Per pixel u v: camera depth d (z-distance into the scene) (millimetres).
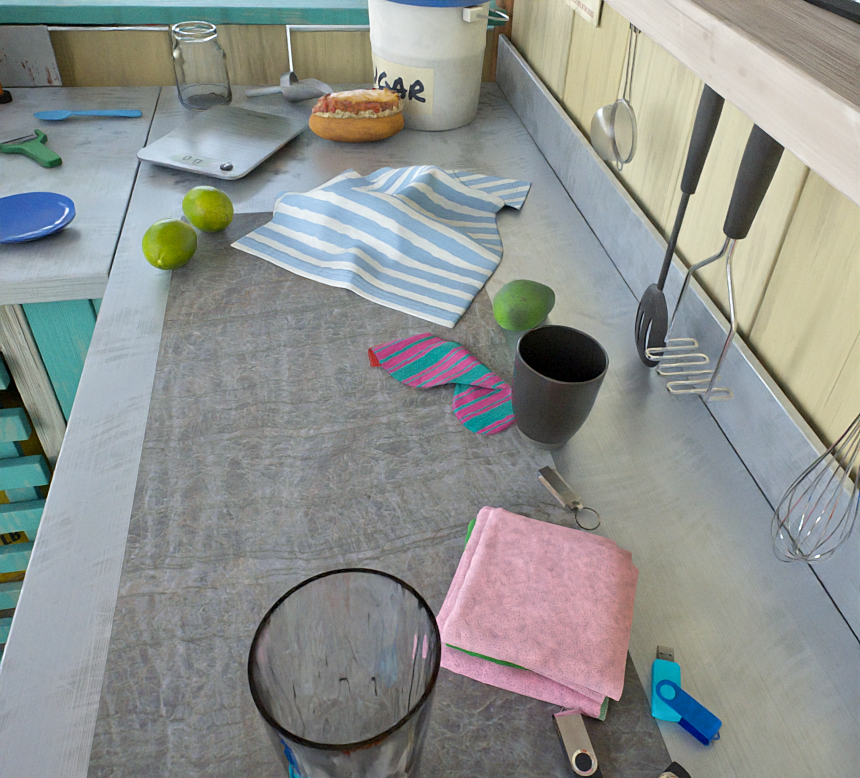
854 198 247
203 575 571
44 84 1282
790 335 656
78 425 683
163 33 1315
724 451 716
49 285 863
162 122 1205
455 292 882
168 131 1180
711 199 764
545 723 503
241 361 766
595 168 998
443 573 588
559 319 863
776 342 677
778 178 653
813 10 340
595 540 586
